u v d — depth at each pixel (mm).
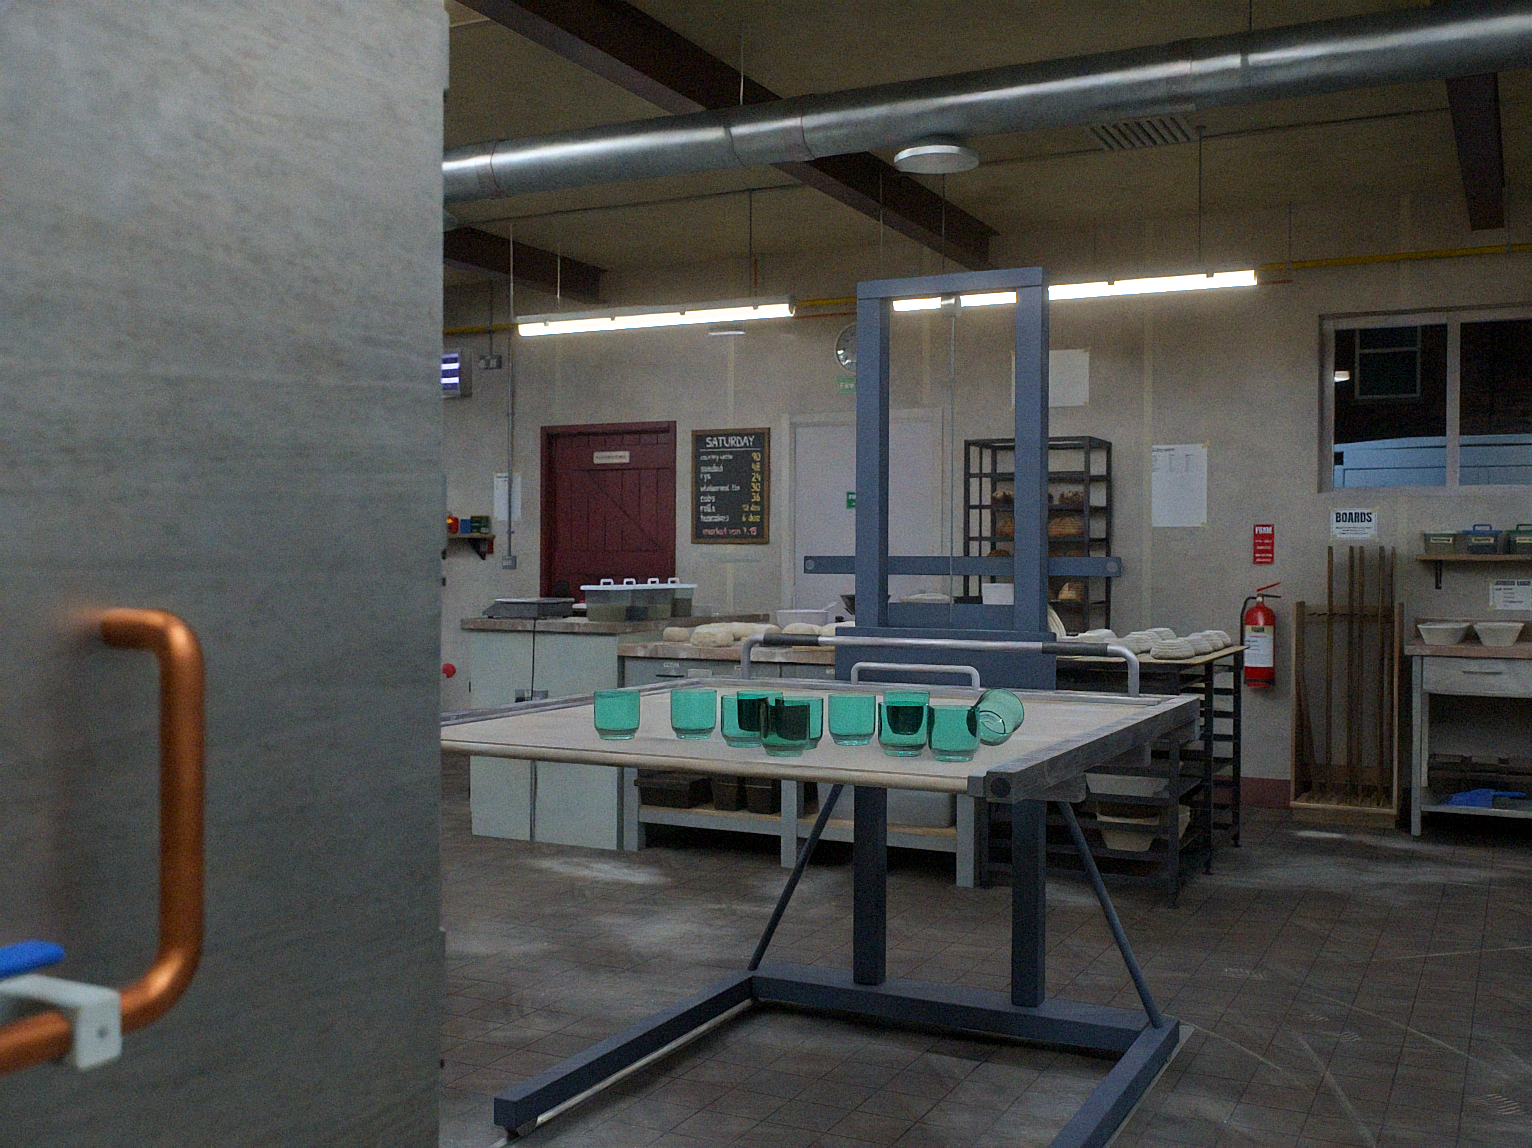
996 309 8237
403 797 972
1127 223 7916
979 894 5620
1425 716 7218
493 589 9756
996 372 8239
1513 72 5482
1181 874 5512
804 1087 3561
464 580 9860
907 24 5022
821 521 8742
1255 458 7632
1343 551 7447
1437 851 6500
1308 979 4502
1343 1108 3442
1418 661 6705
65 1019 687
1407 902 5525
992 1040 3916
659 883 5781
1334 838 6792
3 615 716
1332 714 7474
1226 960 4711
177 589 808
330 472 910
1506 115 6010
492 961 4655
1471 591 7192
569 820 6543
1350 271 7427
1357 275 7413
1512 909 5422
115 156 771
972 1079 3622
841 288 8649
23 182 724
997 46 5233
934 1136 3263
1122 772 5519
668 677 6313
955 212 7690
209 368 827
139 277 784
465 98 5859
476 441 9812
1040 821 3870
